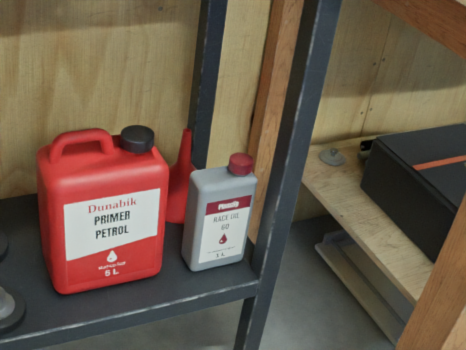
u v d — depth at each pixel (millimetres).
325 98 1505
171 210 1205
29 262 1072
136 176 927
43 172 908
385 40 1480
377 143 1339
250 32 1297
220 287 1083
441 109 1730
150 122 1324
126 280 1047
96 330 1001
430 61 1591
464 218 874
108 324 1004
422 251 1257
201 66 1190
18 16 1058
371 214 1347
